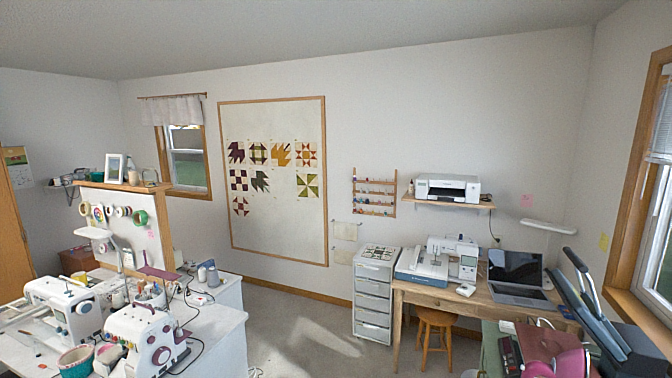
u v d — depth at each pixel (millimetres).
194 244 3678
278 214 3008
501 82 2020
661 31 1174
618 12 1520
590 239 1633
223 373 1583
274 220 3046
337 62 2455
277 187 2942
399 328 2044
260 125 2868
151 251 1955
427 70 2191
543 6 1484
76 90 3255
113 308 1757
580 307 926
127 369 1175
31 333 1434
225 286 2005
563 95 1899
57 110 3114
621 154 1391
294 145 2760
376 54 2315
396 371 2135
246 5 1414
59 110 3130
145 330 1186
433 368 2185
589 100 1782
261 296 3142
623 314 1257
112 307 1767
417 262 2095
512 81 1993
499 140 2097
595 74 1729
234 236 3329
